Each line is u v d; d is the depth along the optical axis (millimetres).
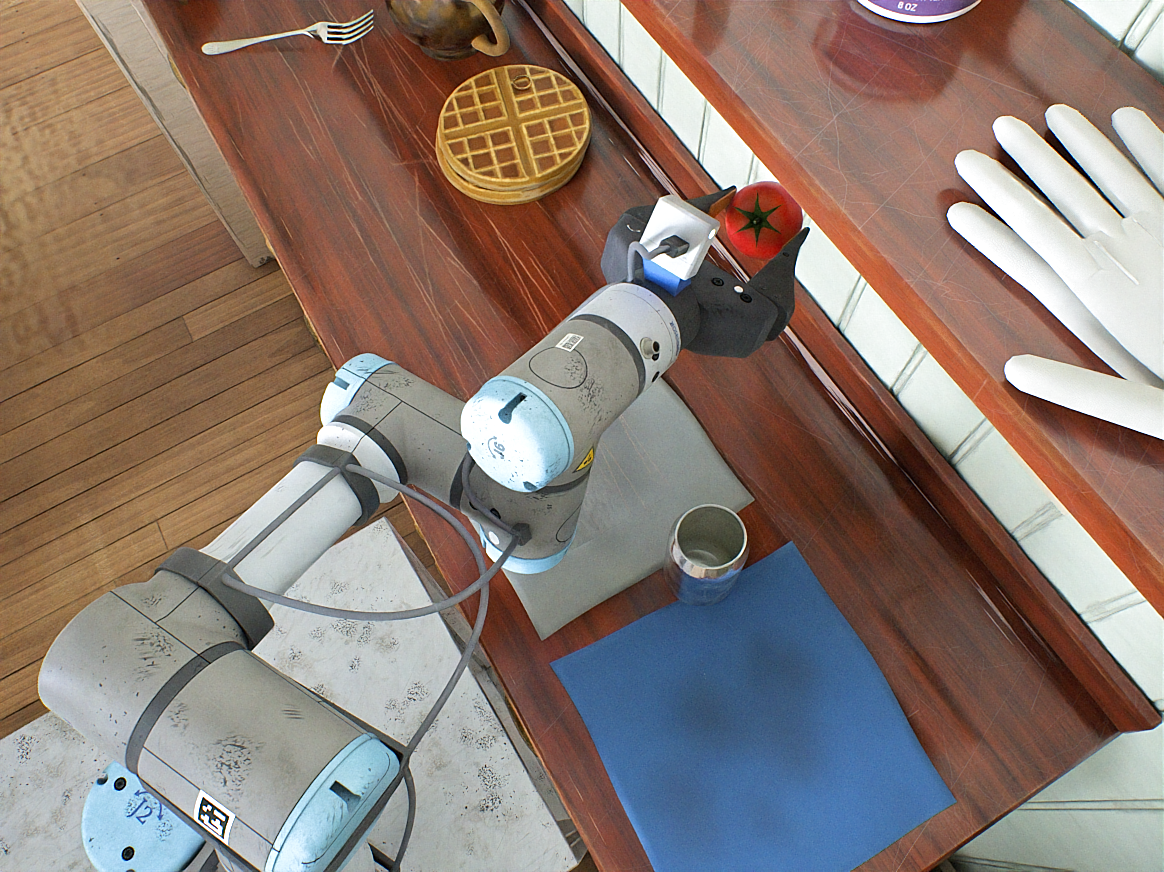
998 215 402
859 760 717
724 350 560
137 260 2092
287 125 1035
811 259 822
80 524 1816
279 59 1081
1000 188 388
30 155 2246
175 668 404
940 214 403
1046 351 372
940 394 741
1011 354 372
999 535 746
